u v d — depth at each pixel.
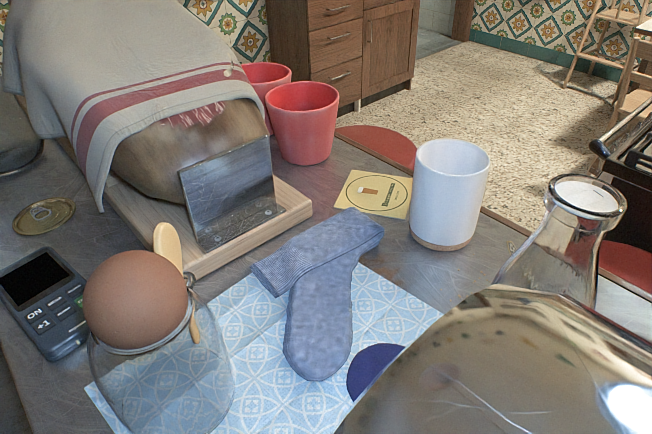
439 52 4.172
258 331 0.448
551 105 3.256
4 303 0.462
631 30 3.325
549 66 3.858
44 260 0.510
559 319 0.069
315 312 0.447
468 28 4.322
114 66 0.508
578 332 0.067
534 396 0.057
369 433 0.061
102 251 0.547
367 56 3.000
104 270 0.292
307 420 0.375
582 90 3.456
